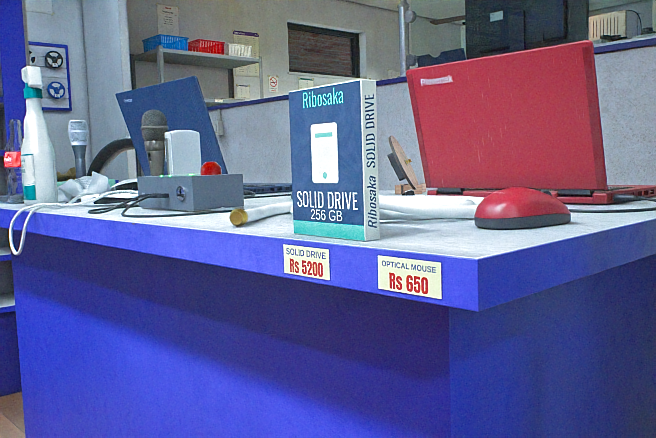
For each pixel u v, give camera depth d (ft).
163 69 16.139
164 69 17.886
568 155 2.699
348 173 1.768
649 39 6.365
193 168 3.760
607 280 2.552
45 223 3.326
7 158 4.276
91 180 4.402
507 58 2.751
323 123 1.832
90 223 2.899
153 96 4.580
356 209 1.756
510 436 2.087
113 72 15.229
